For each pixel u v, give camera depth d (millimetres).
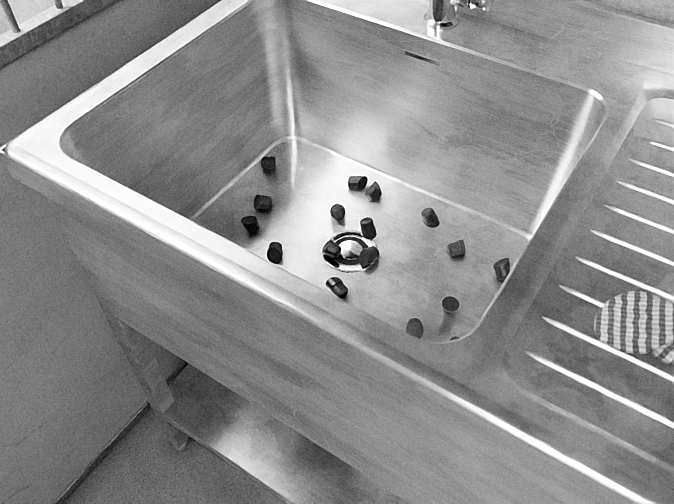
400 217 1083
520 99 906
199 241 675
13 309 1028
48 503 1332
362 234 1052
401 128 1063
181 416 1291
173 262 699
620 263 657
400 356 579
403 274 1003
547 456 526
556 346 594
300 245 1045
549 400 558
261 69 1092
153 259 742
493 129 963
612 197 719
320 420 780
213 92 1010
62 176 741
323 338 616
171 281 755
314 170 1162
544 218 693
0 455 1147
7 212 940
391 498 1180
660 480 506
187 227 688
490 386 561
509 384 564
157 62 893
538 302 626
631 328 596
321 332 610
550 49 901
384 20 958
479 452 602
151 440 1470
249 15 1012
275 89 1139
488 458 600
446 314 952
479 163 1018
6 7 815
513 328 605
